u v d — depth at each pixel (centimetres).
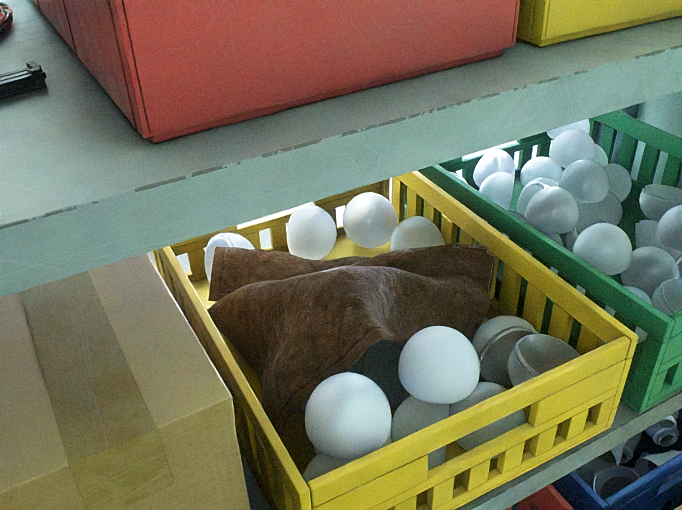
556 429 54.8
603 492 85.2
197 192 27.8
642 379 59.0
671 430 90.5
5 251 25.1
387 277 60.4
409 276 62.4
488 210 71.2
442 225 74.3
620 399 63.7
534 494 75.0
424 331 53.0
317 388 49.3
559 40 38.8
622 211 79.6
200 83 28.9
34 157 29.1
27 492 34.8
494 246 66.5
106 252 27.2
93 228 26.4
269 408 58.8
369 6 31.2
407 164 32.7
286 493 47.2
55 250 26.1
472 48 35.6
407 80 34.9
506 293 67.0
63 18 38.4
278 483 47.7
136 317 45.0
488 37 35.8
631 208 88.7
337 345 55.7
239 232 78.2
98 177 27.4
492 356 65.6
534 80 34.4
